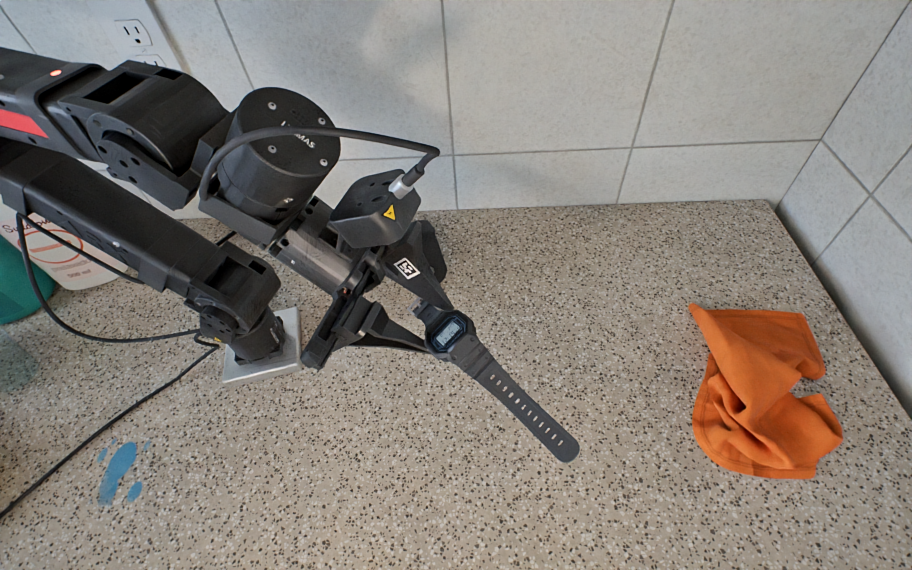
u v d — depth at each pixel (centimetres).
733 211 66.6
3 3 49.9
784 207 67.7
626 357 52.3
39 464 48.9
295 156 26.1
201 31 51.6
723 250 61.8
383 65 54.1
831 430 43.6
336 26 50.8
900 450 43.7
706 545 39.8
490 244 65.7
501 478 44.6
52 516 45.3
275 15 50.1
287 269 65.2
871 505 40.9
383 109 58.5
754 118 58.1
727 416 45.5
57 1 49.6
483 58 53.1
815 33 50.0
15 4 50.0
